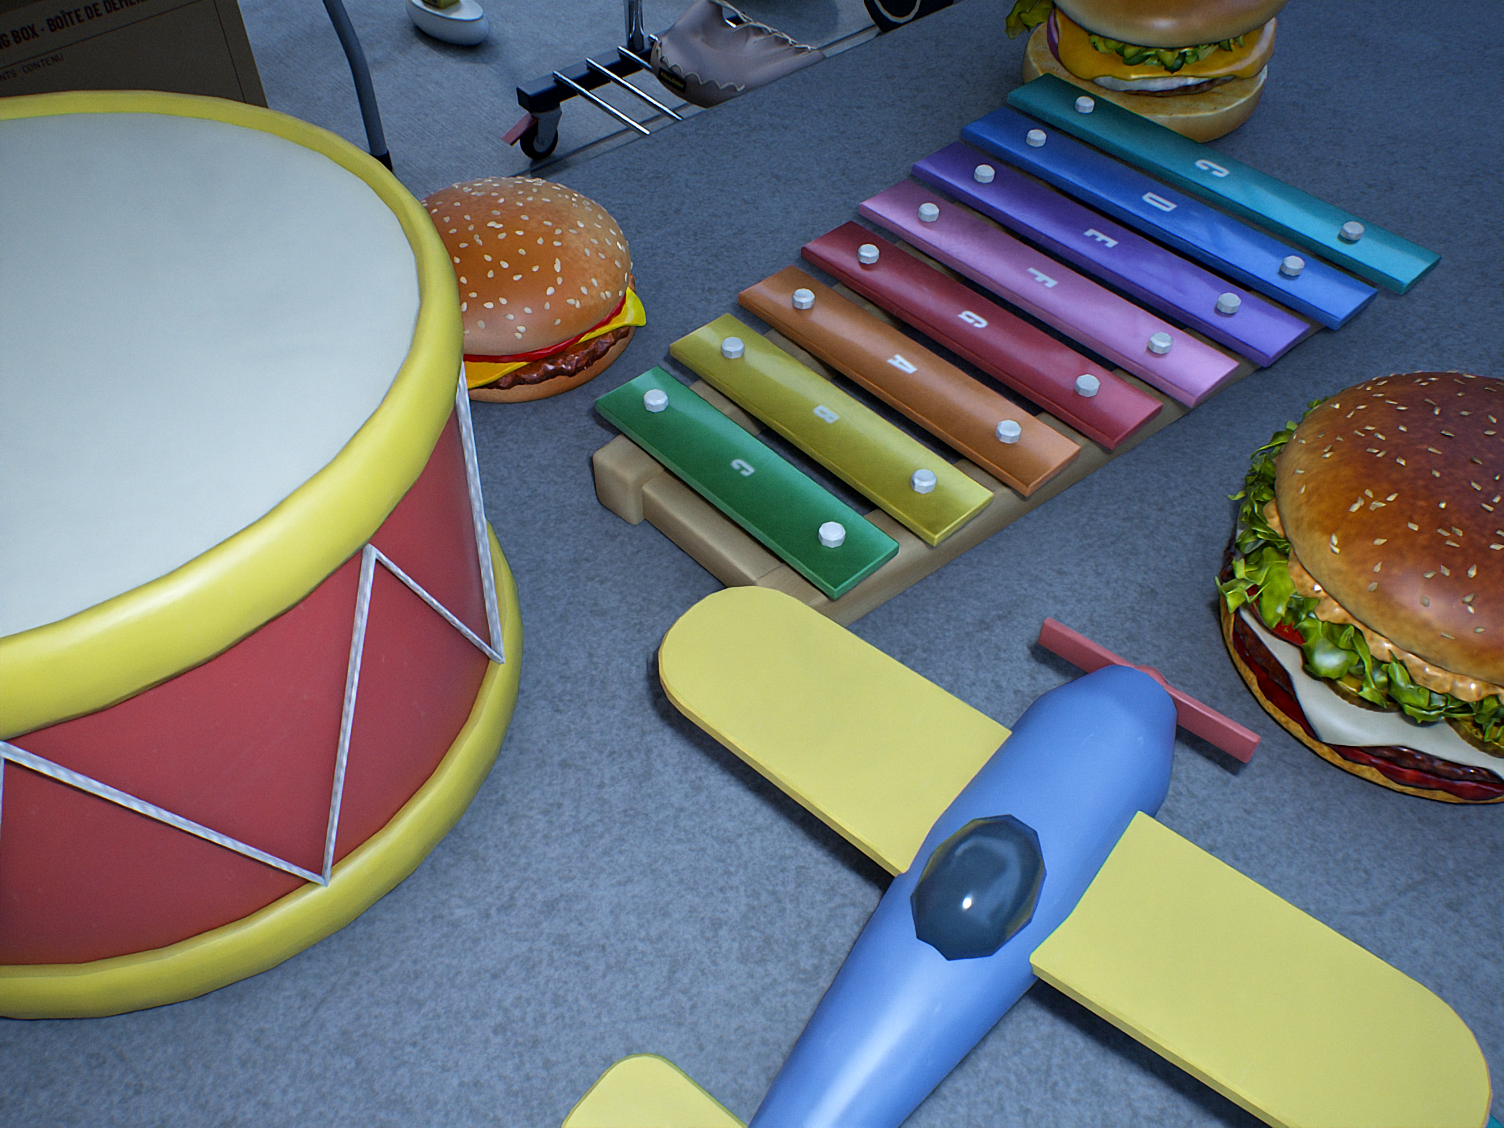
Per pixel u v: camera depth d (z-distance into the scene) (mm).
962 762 307
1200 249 485
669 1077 262
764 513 389
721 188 572
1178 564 426
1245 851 355
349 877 323
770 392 426
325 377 276
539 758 372
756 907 342
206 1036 317
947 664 397
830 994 271
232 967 315
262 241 309
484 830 356
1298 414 477
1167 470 456
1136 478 453
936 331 450
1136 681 319
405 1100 308
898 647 401
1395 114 624
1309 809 364
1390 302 523
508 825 357
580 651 398
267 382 274
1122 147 532
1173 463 458
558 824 358
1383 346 504
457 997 325
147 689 244
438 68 2141
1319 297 465
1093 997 269
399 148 1973
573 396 478
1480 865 353
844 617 399
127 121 344
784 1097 255
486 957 332
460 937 335
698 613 337
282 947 319
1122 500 446
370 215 316
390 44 2194
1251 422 473
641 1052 316
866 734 312
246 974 320
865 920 340
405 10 2278
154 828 277
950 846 276
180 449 260
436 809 339
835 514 389
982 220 516
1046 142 534
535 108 1879
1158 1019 266
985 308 458
